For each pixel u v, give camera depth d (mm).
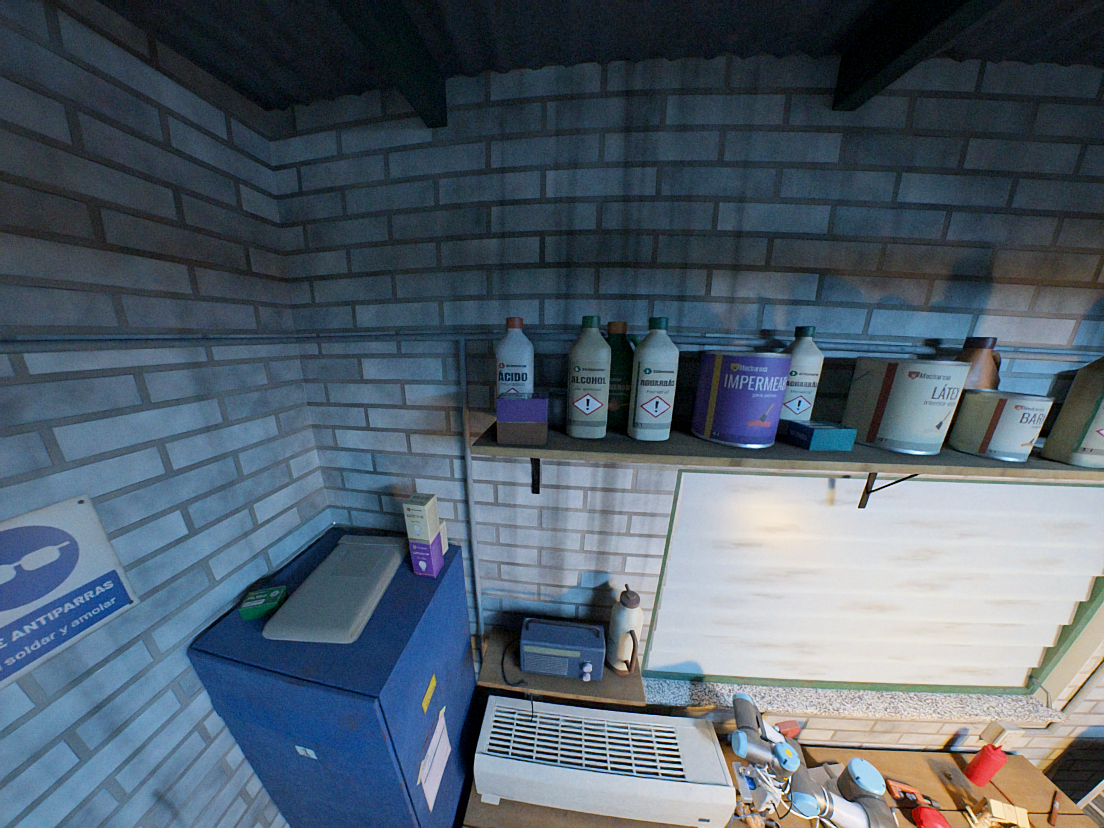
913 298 624
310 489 922
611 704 1099
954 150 538
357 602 657
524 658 867
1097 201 519
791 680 1031
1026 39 436
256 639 589
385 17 406
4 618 346
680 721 927
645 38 518
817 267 637
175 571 561
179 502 571
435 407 848
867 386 576
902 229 591
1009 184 538
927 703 936
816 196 599
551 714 965
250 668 533
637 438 616
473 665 1083
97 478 448
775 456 527
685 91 579
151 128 478
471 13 481
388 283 770
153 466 527
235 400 683
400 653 586
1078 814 766
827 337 673
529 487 878
